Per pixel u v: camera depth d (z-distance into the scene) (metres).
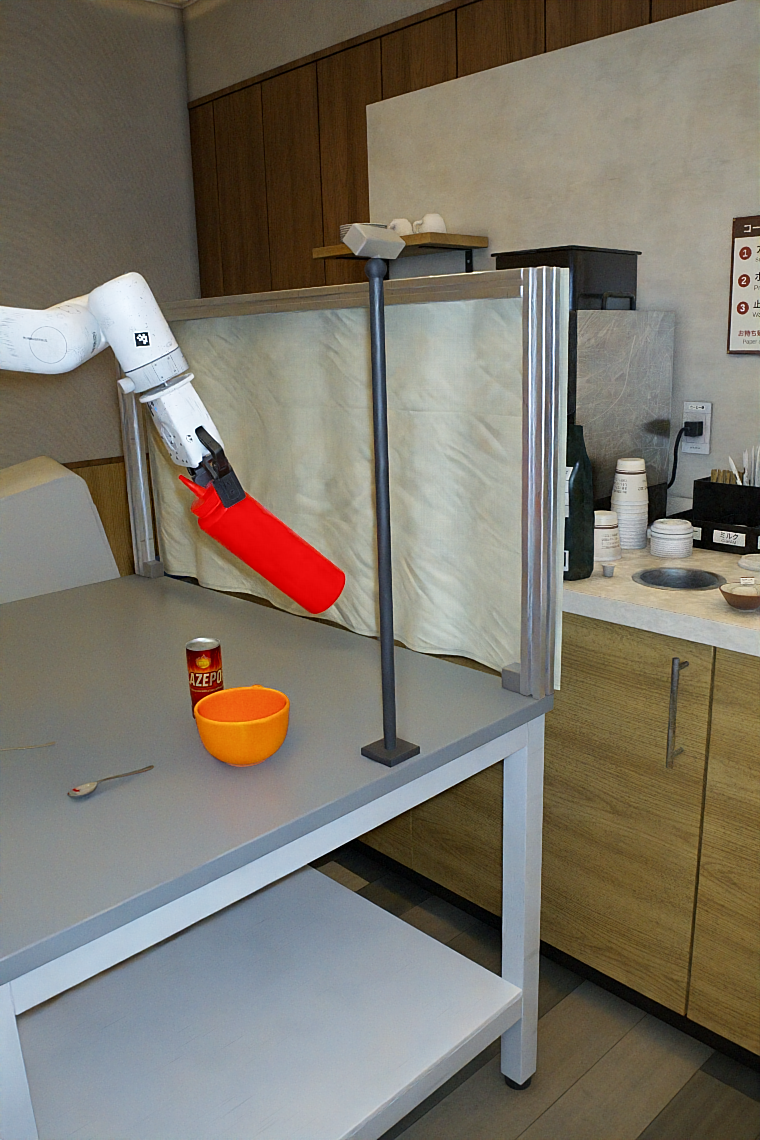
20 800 1.162
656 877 1.656
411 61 2.541
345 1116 1.316
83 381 3.254
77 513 2.529
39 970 0.895
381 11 2.583
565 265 2.302
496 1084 1.656
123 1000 1.569
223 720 1.306
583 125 2.184
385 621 1.210
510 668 1.483
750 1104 1.582
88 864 1.014
